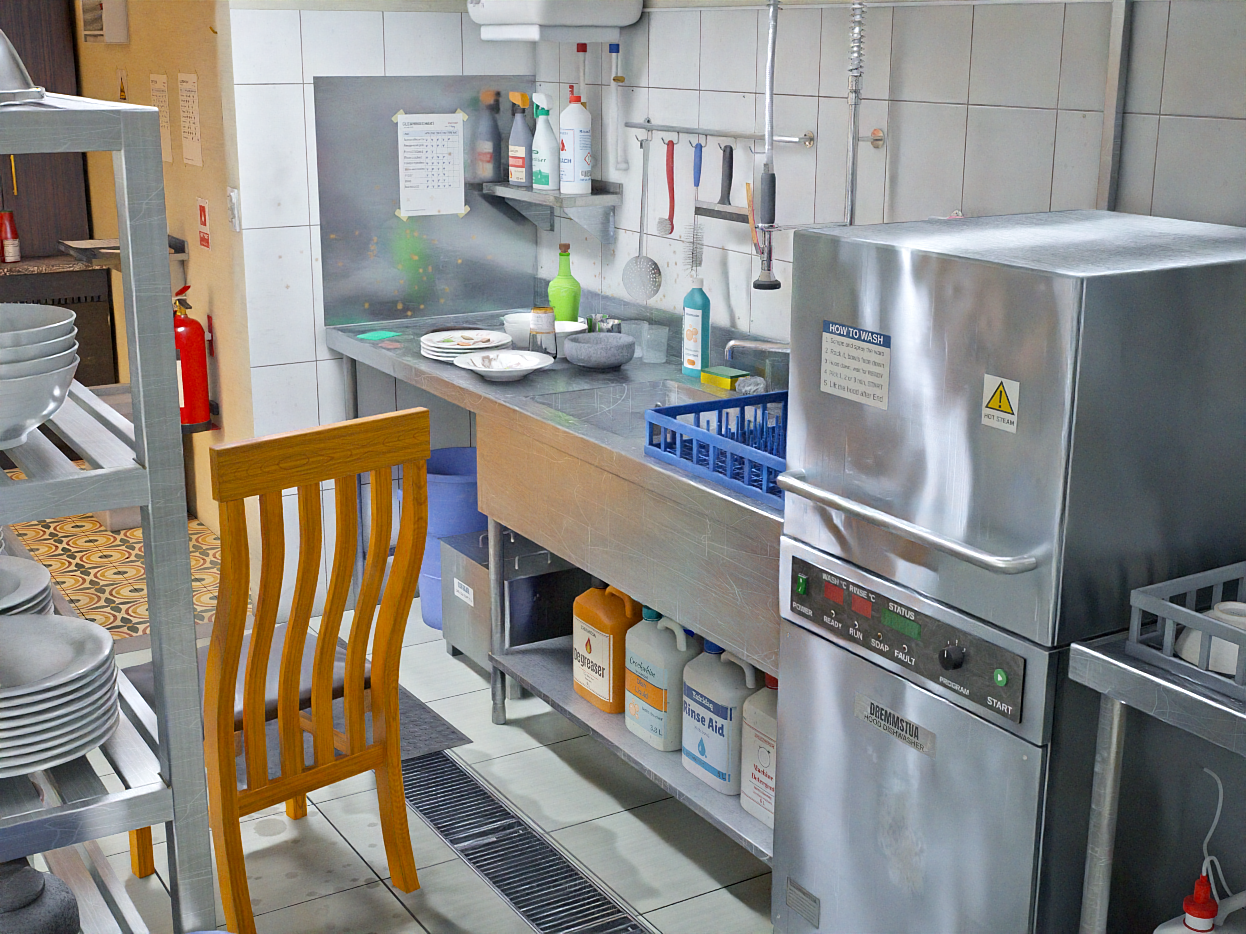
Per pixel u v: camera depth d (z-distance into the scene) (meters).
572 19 4.136
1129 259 2.307
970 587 2.392
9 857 1.633
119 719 1.829
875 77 3.515
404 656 4.552
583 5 4.129
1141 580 2.345
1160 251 2.398
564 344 4.167
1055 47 3.060
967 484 2.368
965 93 3.284
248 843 3.491
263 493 2.798
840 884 2.781
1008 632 2.343
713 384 3.990
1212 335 2.303
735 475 3.153
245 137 4.411
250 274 4.507
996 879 2.429
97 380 6.528
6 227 6.320
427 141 4.698
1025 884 2.375
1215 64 2.756
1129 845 2.473
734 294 4.090
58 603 2.261
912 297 2.418
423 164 4.708
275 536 2.842
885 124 3.508
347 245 4.641
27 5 6.296
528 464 3.684
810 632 2.762
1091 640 2.315
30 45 6.335
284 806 3.660
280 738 3.091
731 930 3.162
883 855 2.664
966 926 2.504
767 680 3.184
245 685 2.993
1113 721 2.264
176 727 1.697
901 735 2.580
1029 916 2.385
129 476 1.609
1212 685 2.133
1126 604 2.339
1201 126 2.798
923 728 2.530
